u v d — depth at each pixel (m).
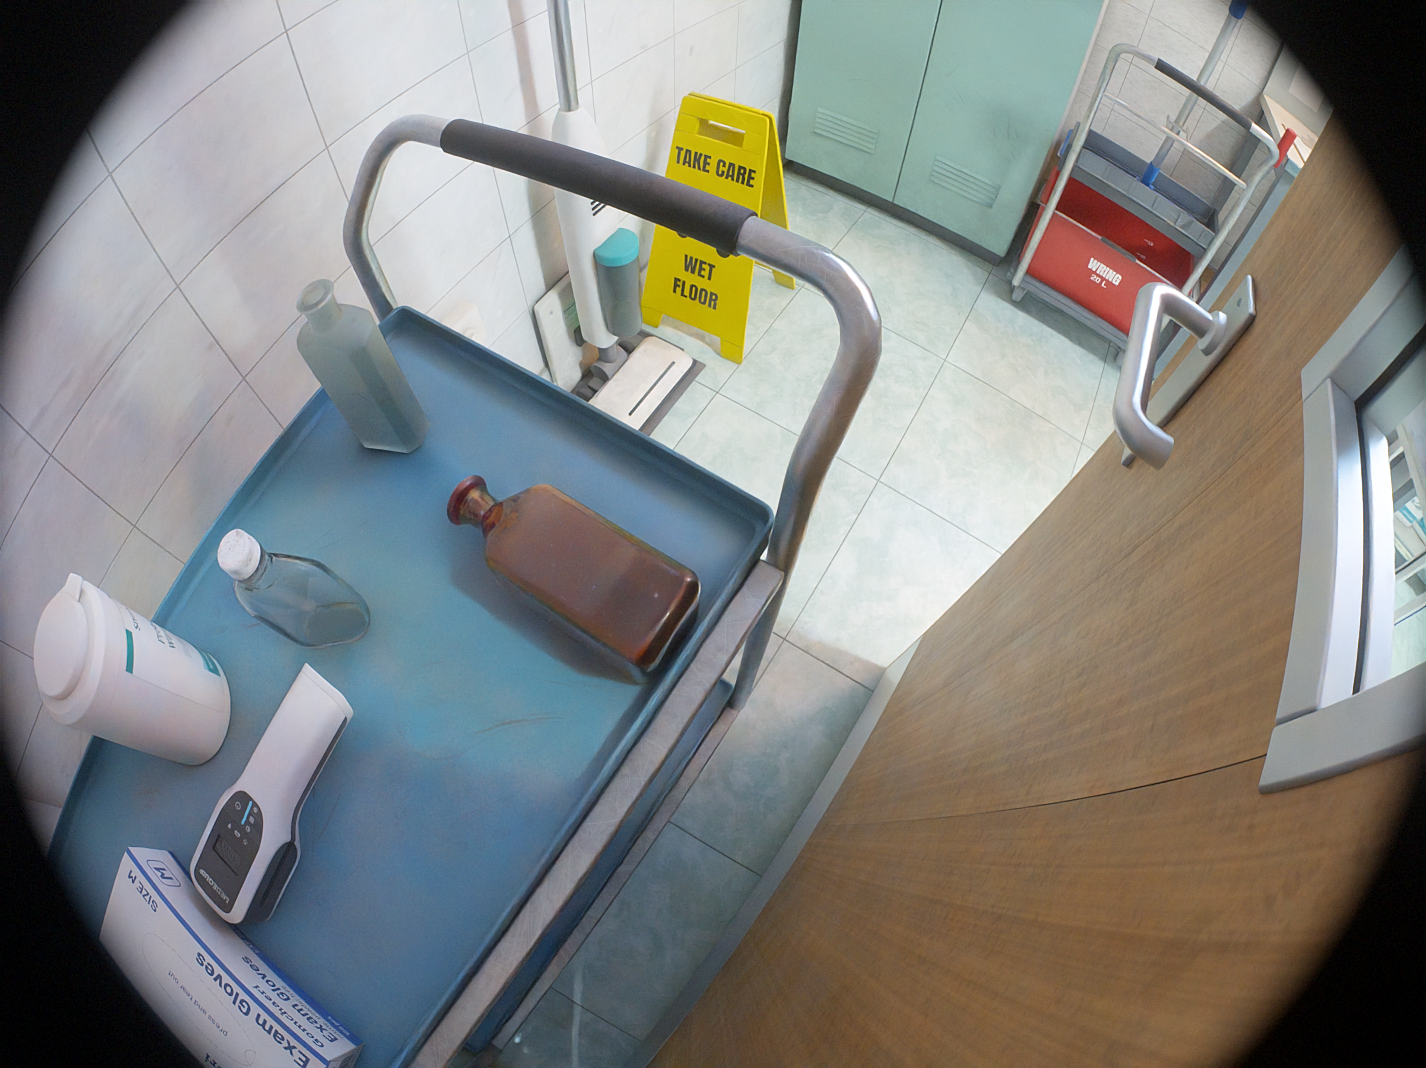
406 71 0.658
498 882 0.410
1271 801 0.127
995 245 1.625
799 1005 0.420
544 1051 0.942
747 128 1.110
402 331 0.602
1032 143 1.300
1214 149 1.296
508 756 0.449
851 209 1.806
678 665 0.458
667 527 0.523
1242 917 0.110
